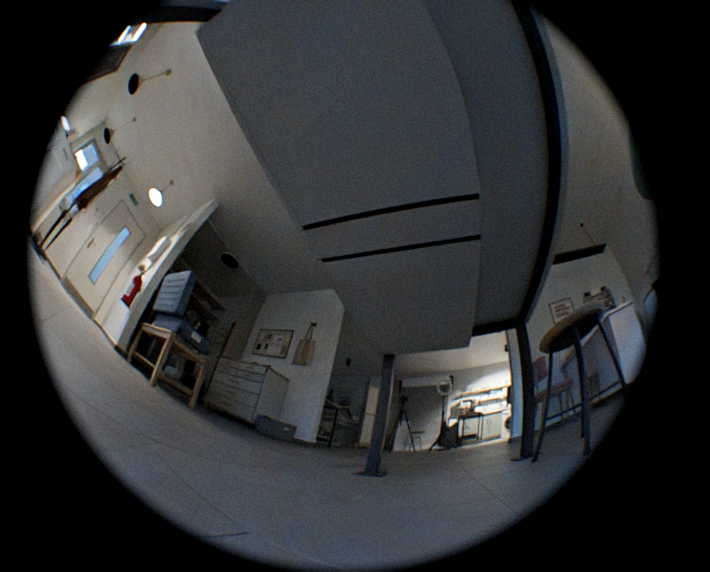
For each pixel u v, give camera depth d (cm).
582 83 67.3
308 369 294.7
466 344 91.1
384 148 42.7
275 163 48.6
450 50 29.8
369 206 53.0
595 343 88.7
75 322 50.4
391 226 55.8
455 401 514.2
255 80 34.2
